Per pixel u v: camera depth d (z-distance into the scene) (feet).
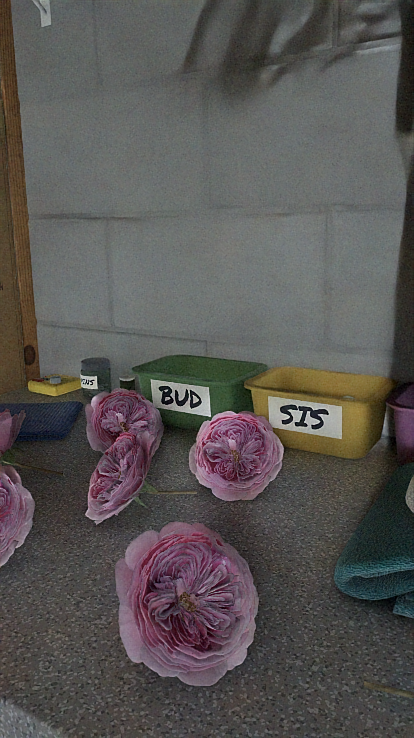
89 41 3.284
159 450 2.684
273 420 2.667
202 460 2.245
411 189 2.578
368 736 1.170
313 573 1.719
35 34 3.466
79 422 3.090
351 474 2.393
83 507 2.149
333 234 2.795
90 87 3.342
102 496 2.017
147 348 3.491
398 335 2.728
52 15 3.377
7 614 1.559
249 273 3.056
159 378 2.939
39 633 1.484
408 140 2.546
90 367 3.438
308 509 2.105
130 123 3.253
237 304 3.127
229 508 2.123
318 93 2.701
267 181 2.909
